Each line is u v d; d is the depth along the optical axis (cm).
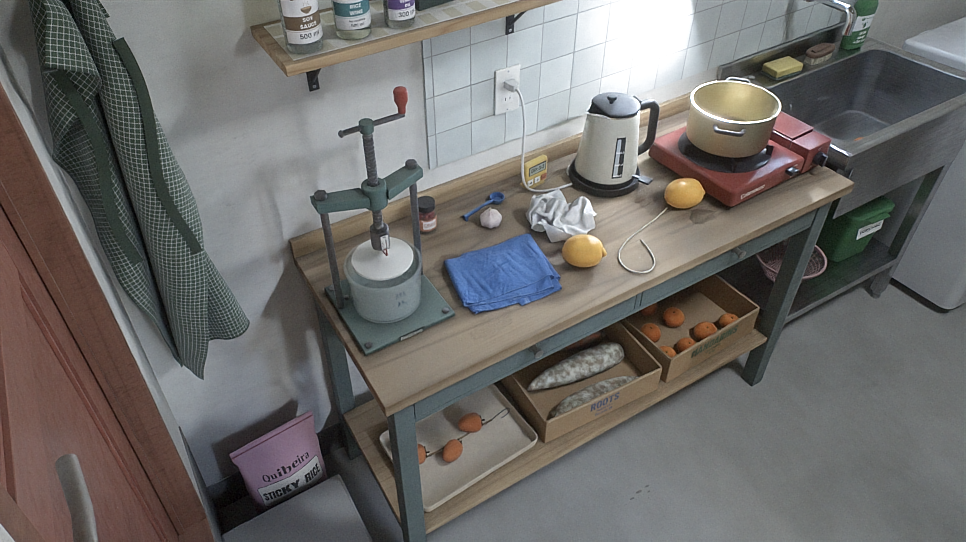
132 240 132.2
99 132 118.5
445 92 163.3
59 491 77.8
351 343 145.1
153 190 125.5
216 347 171.1
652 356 200.3
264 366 182.8
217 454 191.9
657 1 182.2
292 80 142.9
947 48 223.0
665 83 201.4
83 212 136.2
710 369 208.2
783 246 248.7
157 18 123.9
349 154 159.8
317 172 158.0
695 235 167.6
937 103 217.9
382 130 160.8
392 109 159.0
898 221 251.5
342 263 163.9
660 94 203.9
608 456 213.0
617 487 205.4
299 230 164.4
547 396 201.7
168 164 125.6
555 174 188.4
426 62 156.1
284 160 152.1
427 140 168.9
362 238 170.6
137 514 121.9
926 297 252.6
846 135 228.1
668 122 206.2
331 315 151.4
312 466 189.2
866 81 232.8
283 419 197.8
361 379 205.6
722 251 166.1
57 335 103.9
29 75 118.9
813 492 203.0
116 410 129.1
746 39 209.1
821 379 232.5
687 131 181.3
